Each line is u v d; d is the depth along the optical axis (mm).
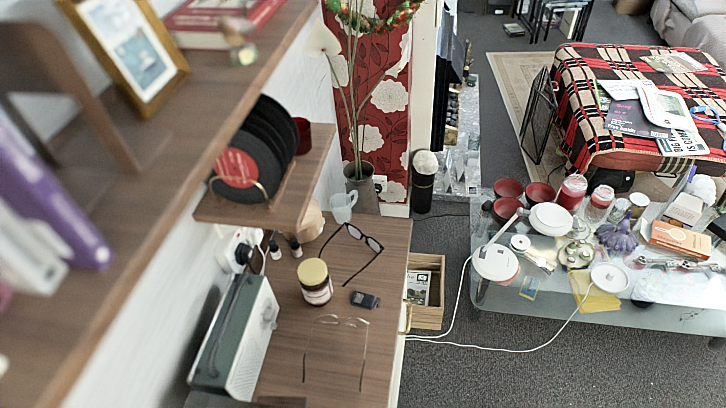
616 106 1995
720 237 1536
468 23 3882
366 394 851
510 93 3002
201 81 552
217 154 464
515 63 3299
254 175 747
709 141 1811
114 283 331
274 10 698
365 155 1980
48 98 479
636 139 1852
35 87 361
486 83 3127
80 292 327
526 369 1639
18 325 309
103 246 336
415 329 1790
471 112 2792
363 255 1099
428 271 1862
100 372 597
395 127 1828
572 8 3344
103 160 443
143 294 680
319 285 938
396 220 1176
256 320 851
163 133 471
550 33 3650
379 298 1003
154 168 430
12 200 283
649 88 2047
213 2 675
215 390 745
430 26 1625
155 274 707
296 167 874
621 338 1698
